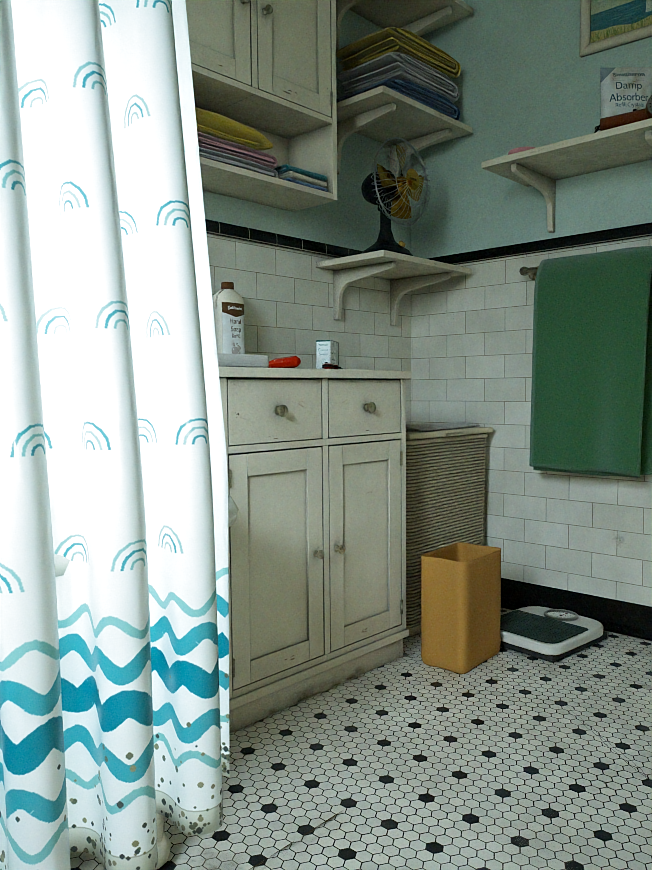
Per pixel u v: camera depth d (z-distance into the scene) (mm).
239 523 1568
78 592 912
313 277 2308
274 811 1286
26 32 902
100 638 857
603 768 1421
